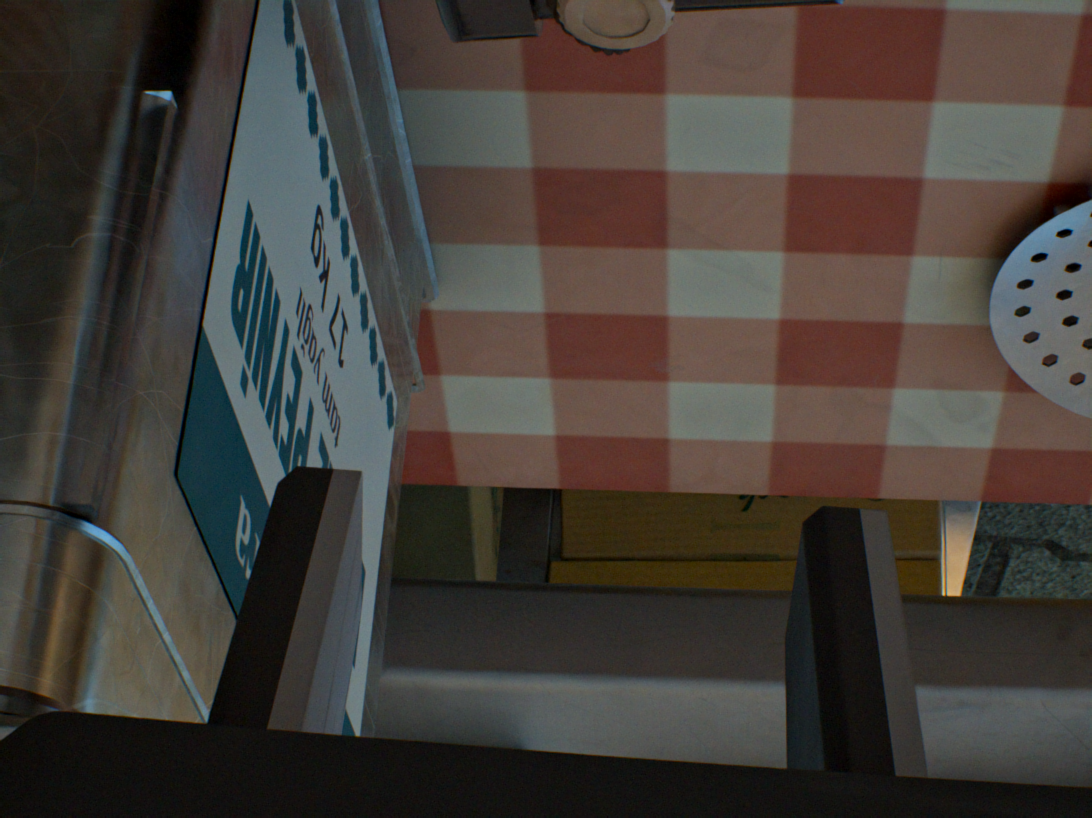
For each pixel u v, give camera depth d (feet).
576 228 1.997
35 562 1.078
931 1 1.722
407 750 0.630
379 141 1.807
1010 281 1.988
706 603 2.519
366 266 1.760
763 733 2.546
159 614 1.176
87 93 1.219
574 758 0.631
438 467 2.358
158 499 1.187
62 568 1.083
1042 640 2.476
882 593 0.777
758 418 2.240
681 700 2.485
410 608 2.532
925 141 1.864
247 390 1.374
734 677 2.472
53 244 1.169
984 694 2.451
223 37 1.306
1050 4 1.714
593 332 2.132
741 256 2.016
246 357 1.370
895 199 1.933
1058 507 7.192
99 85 1.222
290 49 1.474
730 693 2.472
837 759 0.698
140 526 1.154
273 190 1.434
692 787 0.624
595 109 1.858
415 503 4.449
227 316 1.322
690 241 2.002
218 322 1.301
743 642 2.492
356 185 1.715
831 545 0.803
